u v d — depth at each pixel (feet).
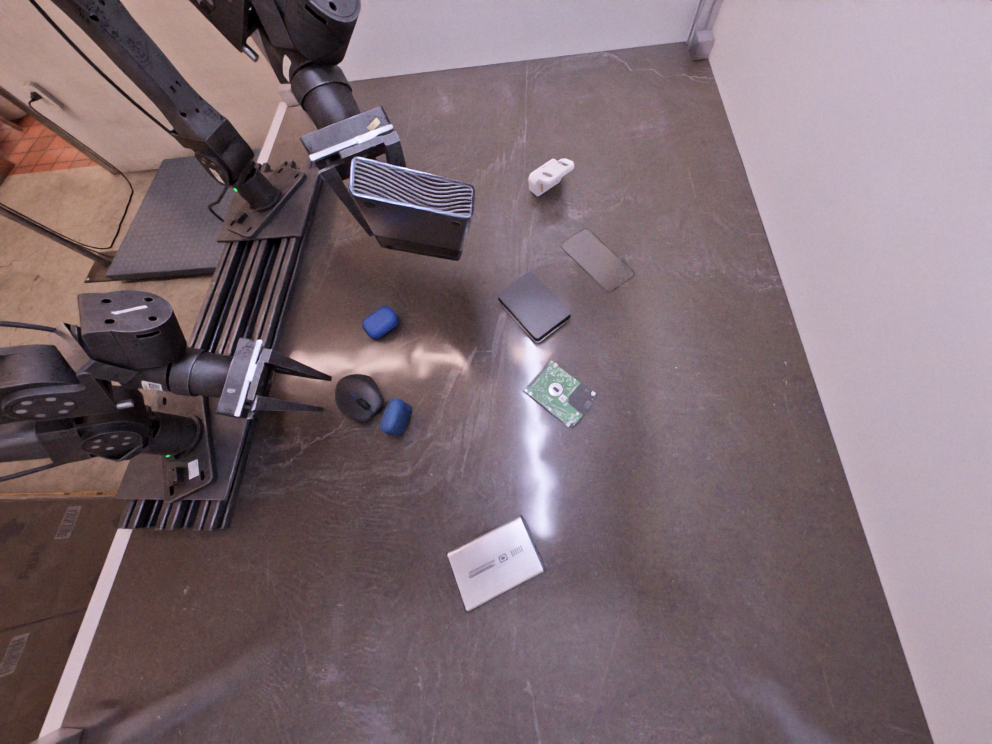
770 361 1.625
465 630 1.367
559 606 1.363
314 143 1.144
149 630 1.486
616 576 1.379
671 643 1.285
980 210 0.965
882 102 1.229
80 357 1.023
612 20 2.428
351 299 2.009
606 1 2.332
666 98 2.343
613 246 1.952
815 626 1.260
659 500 1.462
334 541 1.538
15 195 7.256
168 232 5.997
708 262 1.852
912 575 1.173
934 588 1.108
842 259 1.409
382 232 1.377
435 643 1.362
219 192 6.239
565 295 1.870
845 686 1.193
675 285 1.822
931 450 1.105
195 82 5.584
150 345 1.087
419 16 2.410
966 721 1.032
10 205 7.150
